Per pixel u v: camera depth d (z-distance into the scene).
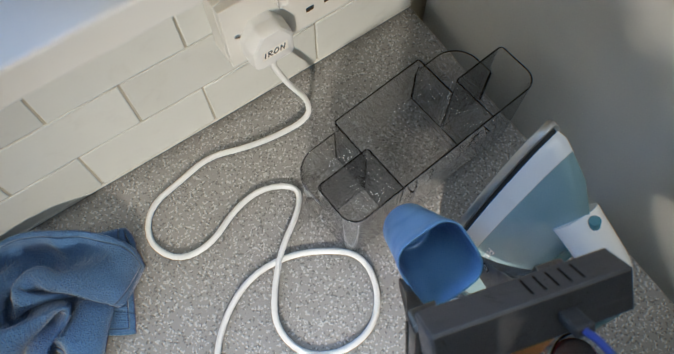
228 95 0.725
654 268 0.703
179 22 0.578
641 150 0.613
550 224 0.490
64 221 0.708
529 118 0.759
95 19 0.256
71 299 0.669
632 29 0.538
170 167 0.733
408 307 0.451
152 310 0.668
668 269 0.681
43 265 0.651
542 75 0.688
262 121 0.756
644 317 0.660
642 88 0.566
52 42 0.252
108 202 0.716
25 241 0.672
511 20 0.683
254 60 0.594
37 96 0.545
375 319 0.655
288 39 0.597
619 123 0.620
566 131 0.706
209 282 0.679
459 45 0.810
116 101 0.614
